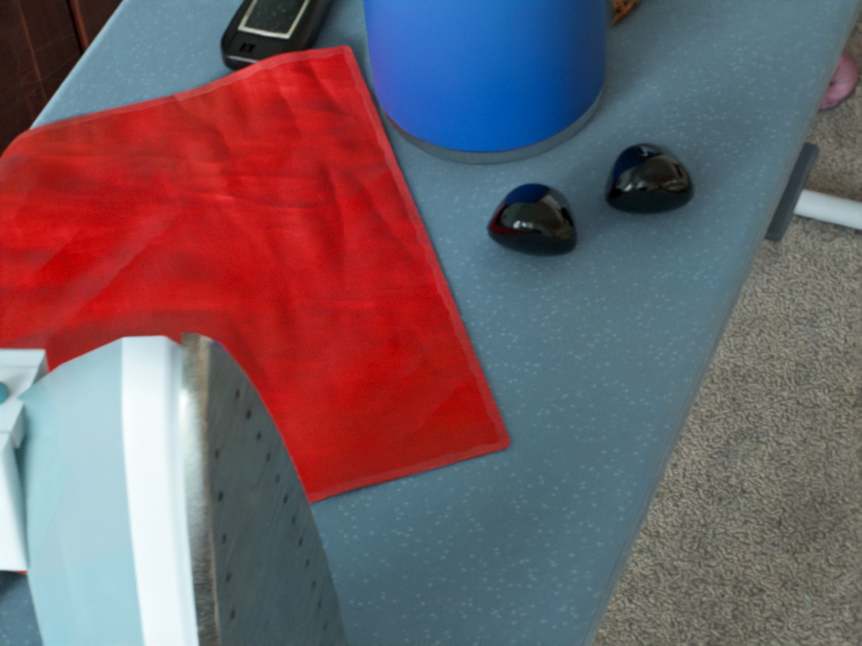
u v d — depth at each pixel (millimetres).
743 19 1117
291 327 1004
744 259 1016
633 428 953
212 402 632
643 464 941
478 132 1042
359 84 1106
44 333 1013
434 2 986
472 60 1007
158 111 1104
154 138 1092
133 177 1075
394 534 927
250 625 701
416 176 1062
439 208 1047
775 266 2037
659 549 1842
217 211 1056
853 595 1799
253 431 678
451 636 892
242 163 1076
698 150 1059
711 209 1034
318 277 1023
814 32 1107
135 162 1082
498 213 1005
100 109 1110
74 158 1087
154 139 1091
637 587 1820
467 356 985
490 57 1006
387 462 950
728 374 1958
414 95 1040
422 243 1032
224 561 663
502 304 1005
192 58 1130
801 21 1113
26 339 1012
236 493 668
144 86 1119
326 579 796
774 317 1997
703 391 1948
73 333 1012
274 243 1039
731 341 1983
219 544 656
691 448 1908
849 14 1119
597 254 1021
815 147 1146
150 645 681
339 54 1115
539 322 996
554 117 1047
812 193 2057
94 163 1084
